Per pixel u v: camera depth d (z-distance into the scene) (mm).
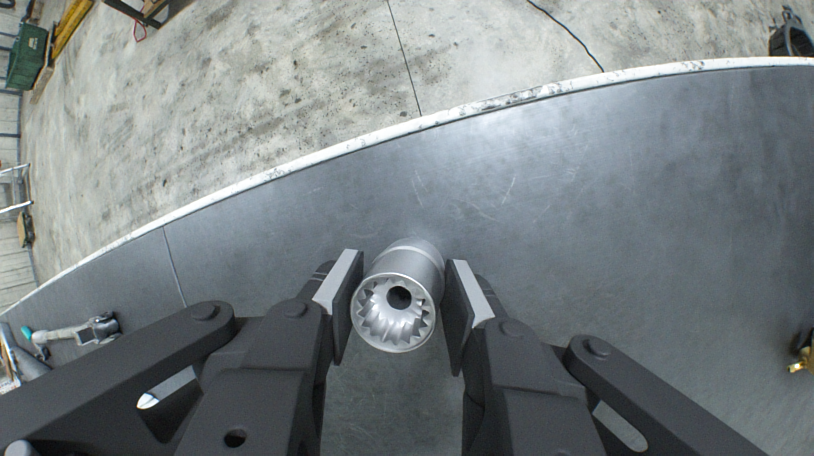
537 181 99
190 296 142
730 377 88
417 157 106
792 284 74
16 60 1168
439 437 123
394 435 128
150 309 154
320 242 119
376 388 125
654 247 92
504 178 101
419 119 104
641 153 89
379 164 109
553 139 96
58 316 214
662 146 86
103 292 168
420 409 122
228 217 128
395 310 81
